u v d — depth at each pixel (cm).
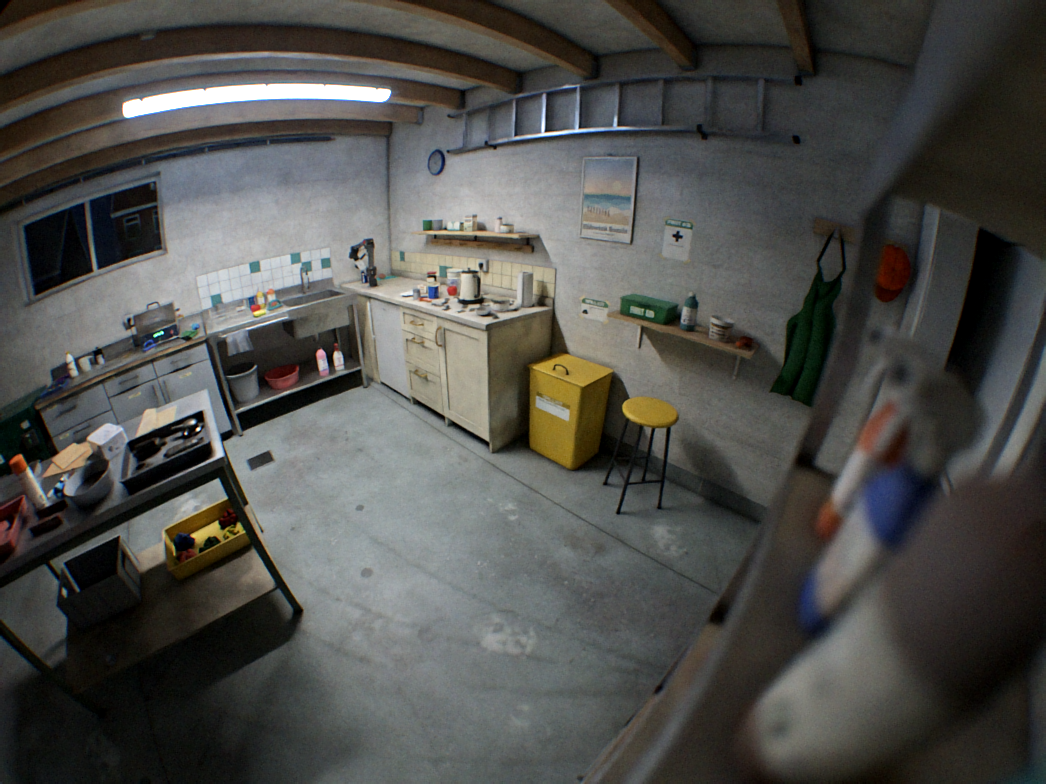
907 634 7.6
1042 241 10.8
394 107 242.8
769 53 103.0
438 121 255.2
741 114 128.1
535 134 199.0
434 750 96.8
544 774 91.5
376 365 339.4
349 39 113.4
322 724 97.5
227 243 238.3
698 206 163.8
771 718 13.7
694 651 56.9
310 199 278.8
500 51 156.2
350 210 312.9
